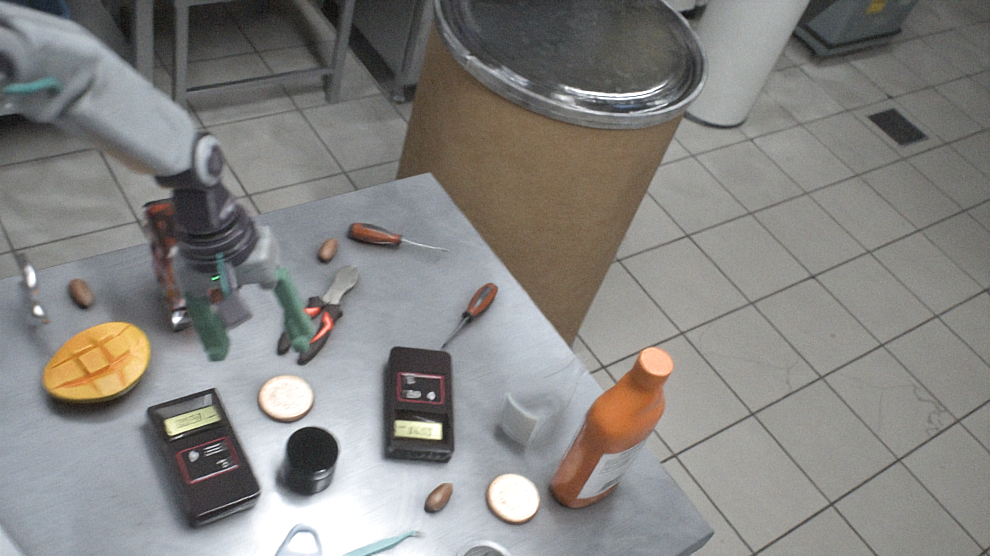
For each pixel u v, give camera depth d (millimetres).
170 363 1157
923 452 2643
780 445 2527
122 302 1199
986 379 2922
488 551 1060
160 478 1054
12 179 2459
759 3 3125
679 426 2479
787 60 3968
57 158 2548
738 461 2451
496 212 1947
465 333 1311
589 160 1839
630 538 1158
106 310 1185
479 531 1112
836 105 3821
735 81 3333
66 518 997
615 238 2110
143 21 2346
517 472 1180
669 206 3095
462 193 1956
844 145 3630
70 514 1001
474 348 1297
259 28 3171
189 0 2425
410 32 2836
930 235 3370
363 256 1359
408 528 1091
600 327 2646
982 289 3232
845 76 4005
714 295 2859
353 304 1294
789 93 3788
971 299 3178
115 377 1087
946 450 2671
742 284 2927
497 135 1827
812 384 2711
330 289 1289
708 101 3408
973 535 2487
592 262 2115
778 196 3291
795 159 3476
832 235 3219
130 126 683
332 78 2928
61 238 2373
